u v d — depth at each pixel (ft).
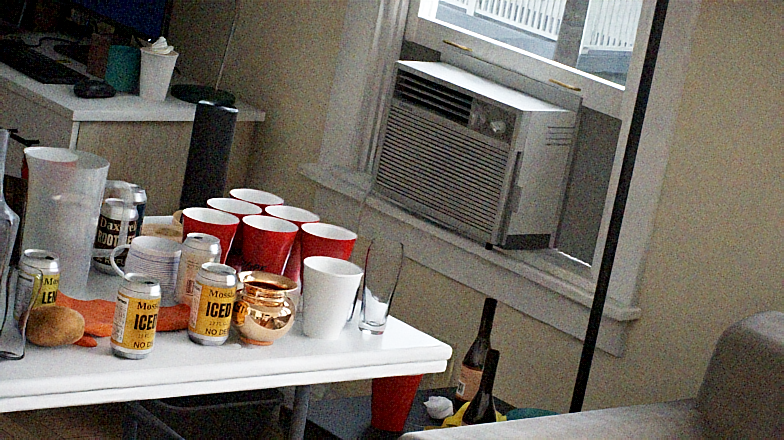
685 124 14.919
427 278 16.794
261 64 18.158
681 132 14.946
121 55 17.513
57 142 16.895
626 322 15.297
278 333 11.980
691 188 14.897
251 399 17.830
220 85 18.557
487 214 15.800
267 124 18.121
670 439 13.193
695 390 14.916
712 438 13.427
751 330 13.470
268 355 11.905
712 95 14.741
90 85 17.106
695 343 14.906
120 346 11.392
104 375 11.122
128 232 12.726
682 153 14.945
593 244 15.747
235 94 18.414
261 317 11.902
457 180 15.966
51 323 11.217
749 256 14.551
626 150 14.293
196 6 18.769
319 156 17.562
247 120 17.771
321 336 12.327
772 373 13.214
